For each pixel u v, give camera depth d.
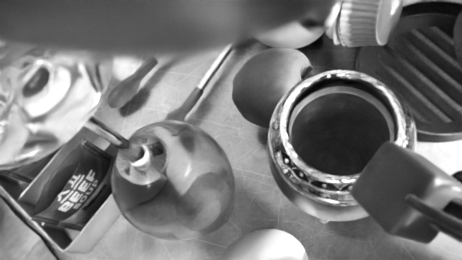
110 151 0.351
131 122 0.385
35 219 0.293
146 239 0.340
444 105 0.321
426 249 0.290
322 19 0.072
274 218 0.322
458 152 0.309
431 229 0.125
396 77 0.338
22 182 0.385
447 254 0.286
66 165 0.300
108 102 0.376
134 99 0.393
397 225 0.119
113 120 0.390
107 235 0.349
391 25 0.314
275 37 0.338
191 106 0.360
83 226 0.348
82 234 0.319
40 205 0.296
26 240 0.359
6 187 0.356
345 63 0.357
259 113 0.307
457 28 0.293
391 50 0.346
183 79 0.389
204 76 0.365
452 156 0.309
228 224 0.329
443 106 0.321
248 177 0.339
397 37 0.350
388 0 0.289
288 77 0.293
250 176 0.339
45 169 0.351
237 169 0.344
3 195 0.388
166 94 0.387
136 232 0.344
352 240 0.304
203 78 0.364
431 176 0.114
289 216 0.320
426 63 0.336
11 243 0.361
